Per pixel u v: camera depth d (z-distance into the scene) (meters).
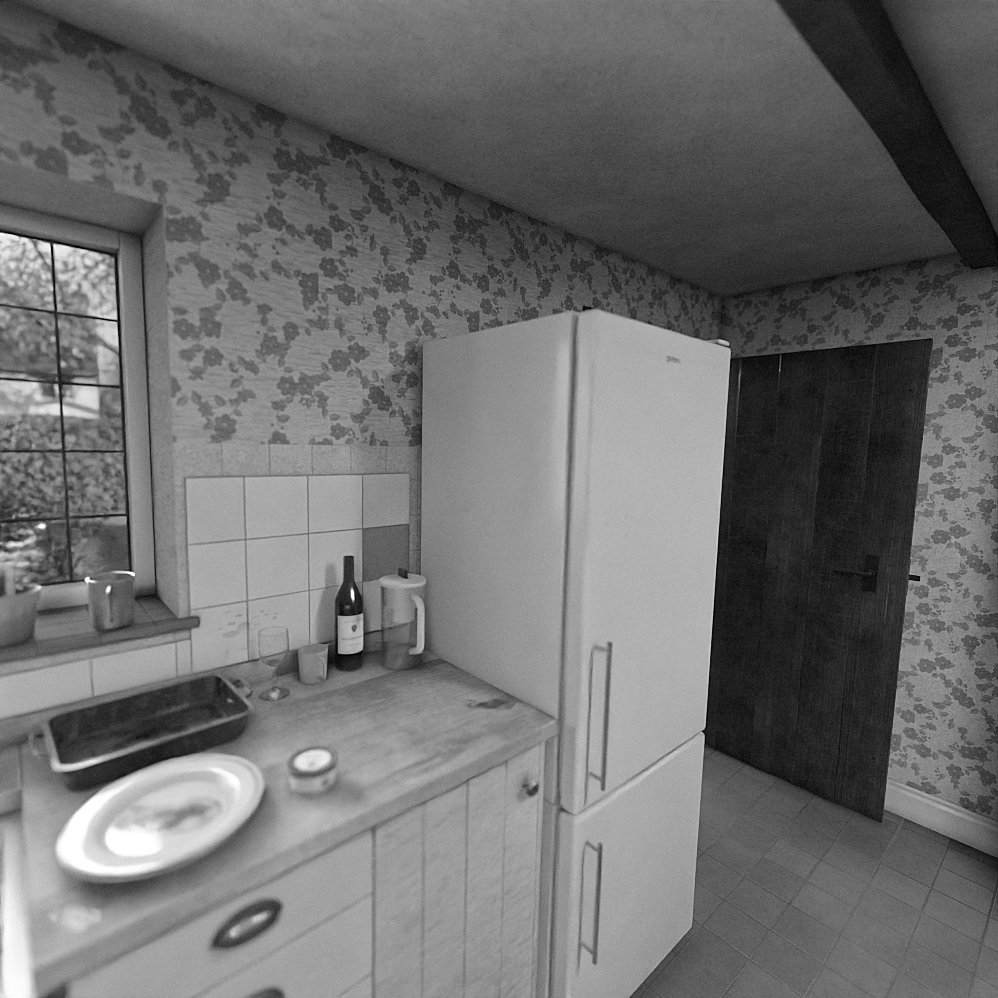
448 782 1.010
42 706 1.085
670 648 1.432
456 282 1.662
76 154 1.046
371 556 1.548
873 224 1.832
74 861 0.737
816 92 1.165
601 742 1.260
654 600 1.356
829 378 2.284
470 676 1.420
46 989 0.628
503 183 1.609
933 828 2.206
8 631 1.039
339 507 1.468
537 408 1.241
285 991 0.867
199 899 0.732
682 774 1.544
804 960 1.629
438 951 1.081
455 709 1.242
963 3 0.926
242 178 1.242
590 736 1.228
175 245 1.167
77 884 0.735
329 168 1.372
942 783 2.189
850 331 2.346
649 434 1.273
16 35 0.976
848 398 2.236
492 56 1.081
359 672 1.427
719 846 2.087
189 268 1.189
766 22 0.978
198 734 1.031
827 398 2.293
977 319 2.039
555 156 1.451
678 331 2.516
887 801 2.320
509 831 1.188
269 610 1.368
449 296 1.650
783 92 1.168
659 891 1.517
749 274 2.387
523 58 1.085
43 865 0.766
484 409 1.378
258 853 0.798
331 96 1.221
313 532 1.427
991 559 2.045
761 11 0.954
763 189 1.605
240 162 1.236
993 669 2.057
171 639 1.233
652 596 1.348
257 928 0.800
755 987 1.544
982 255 1.900
